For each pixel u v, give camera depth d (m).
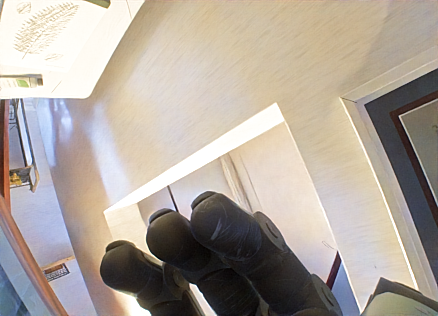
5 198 0.749
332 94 0.294
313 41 0.297
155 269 0.069
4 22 0.324
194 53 0.441
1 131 0.840
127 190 0.708
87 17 0.387
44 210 1.356
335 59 0.283
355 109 0.261
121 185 0.730
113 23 0.436
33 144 1.440
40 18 0.346
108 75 0.686
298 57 0.315
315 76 0.304
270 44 0.338
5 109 0.872
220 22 0.390
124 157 0.687
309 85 0.312
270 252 0.063
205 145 0.460
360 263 0.299
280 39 0.327
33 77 0.469
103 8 0.383
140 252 0.069
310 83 0.311
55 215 1.390
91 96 0.794
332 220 0.319
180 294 0.072
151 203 1.141
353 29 0.262
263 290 0.062
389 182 0.246
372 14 0.245
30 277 0.474
